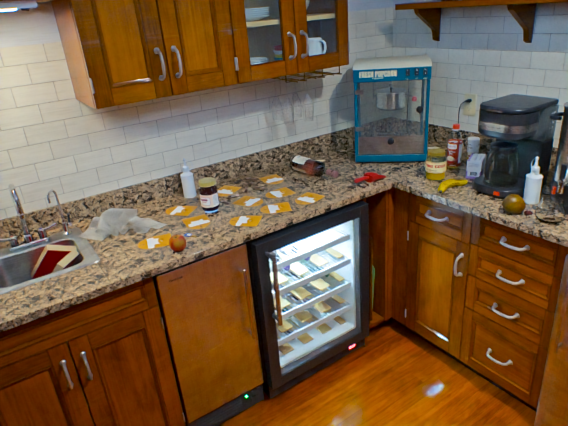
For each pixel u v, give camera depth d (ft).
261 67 6.432
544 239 5.561
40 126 6.092
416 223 7.245
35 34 5.788
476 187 6.559
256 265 6.177
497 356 6.703
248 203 6.847
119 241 6.031
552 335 5.673
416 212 7.165
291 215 6.355
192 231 6.136
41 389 5.150
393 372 7.646
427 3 7.351
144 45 5.491
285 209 6.531
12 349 4.834
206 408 6.563
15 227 6.245
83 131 6.404
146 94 5.666
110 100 5.454
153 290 5.541
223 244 5.769
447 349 7.479
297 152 8.523
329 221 6.623
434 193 6.665
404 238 7.556
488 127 6.122
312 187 7.246
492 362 6.813
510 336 6.382
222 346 6.392
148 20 5.428
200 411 6.517
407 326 8.140
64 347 5.130
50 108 6.096
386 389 7.328
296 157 7.900
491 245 6.209
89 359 5.340
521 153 6.473
